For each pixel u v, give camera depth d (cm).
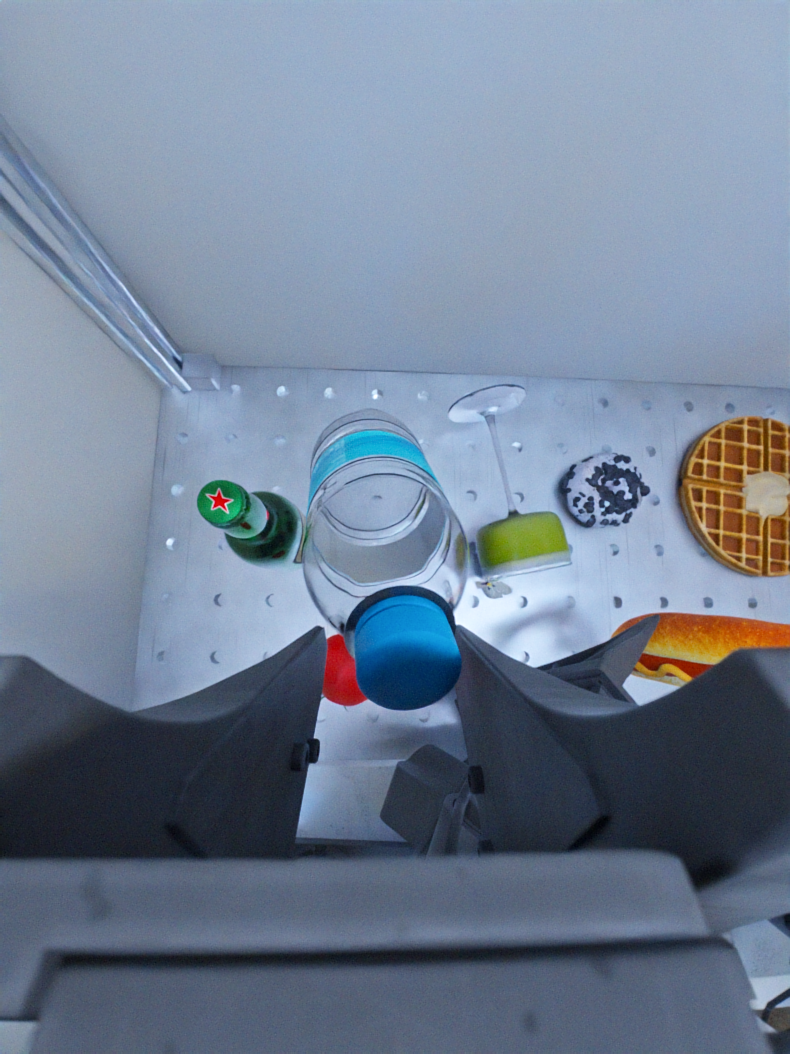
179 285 34.8
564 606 45.2
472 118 22.4
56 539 31.0
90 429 34.5
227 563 43.8
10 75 20.3
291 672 9.6
